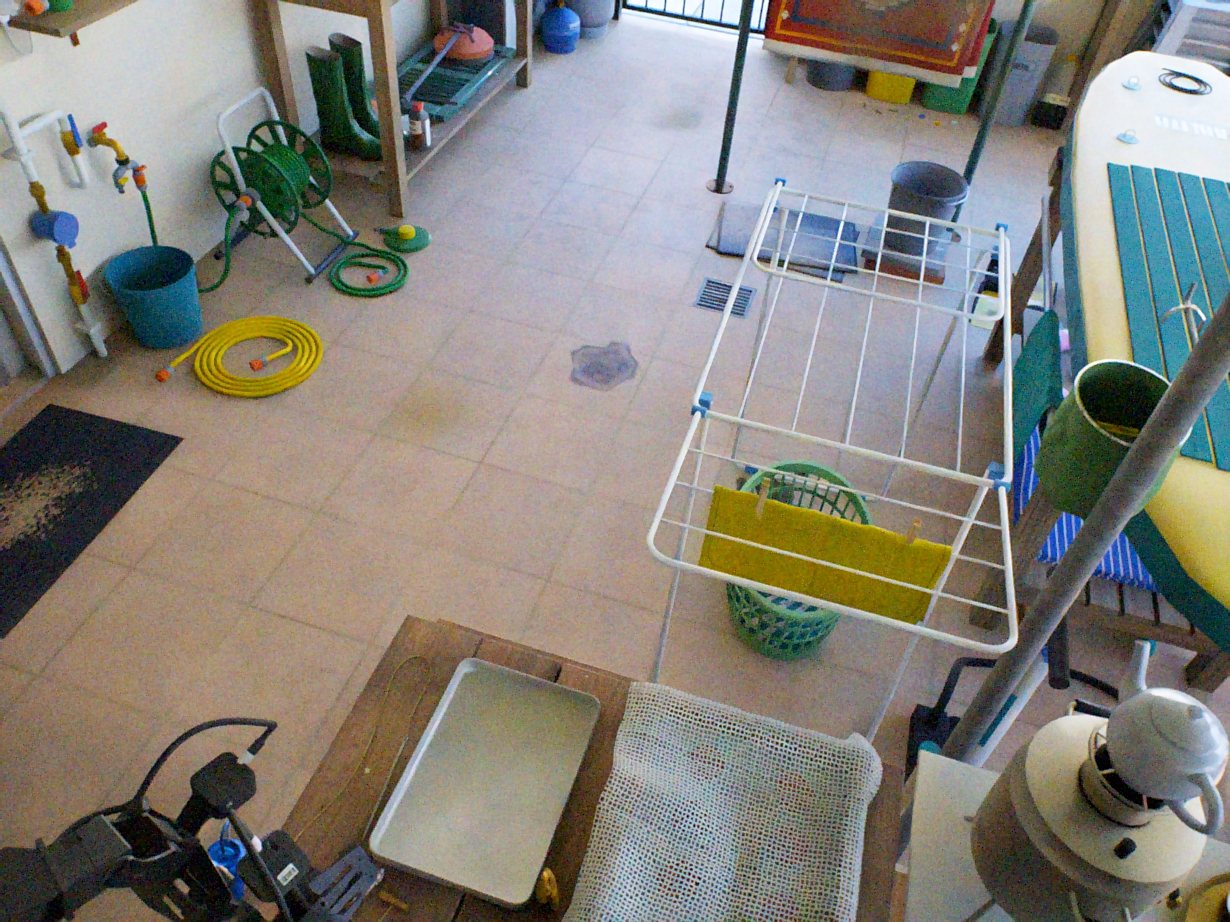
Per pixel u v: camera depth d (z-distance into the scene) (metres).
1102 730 1.204
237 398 2.851
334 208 3.437
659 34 5.137
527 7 4.271
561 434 2.842
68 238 2.630
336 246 3.465
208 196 3.303
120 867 0.794
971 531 2.682
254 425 2.774
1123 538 2.406
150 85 2.907
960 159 4.334
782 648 2.296
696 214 3.814
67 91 2.617
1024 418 2.288
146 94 2.901
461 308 3.253
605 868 1.146
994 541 2.661
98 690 2.136
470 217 3.674
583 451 2.798
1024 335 3.038
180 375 2.905
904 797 1.580
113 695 2.130
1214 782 1.014
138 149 2.928
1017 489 2.499
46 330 2.765
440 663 1.391
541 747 1.305
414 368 3.009
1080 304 2.023
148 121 2.938
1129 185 2.367
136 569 2.379
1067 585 1.226
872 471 2.827
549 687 1.359
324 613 2.327
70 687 2.136
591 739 1.322
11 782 1.973
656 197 3.887
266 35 3.275
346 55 3.521
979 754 1.995
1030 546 2.209
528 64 4.461
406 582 2.412
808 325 3.330
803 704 2.243
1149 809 1.058
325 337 3.087
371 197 3.725
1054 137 4.575
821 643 2.372
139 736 2.065
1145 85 2.854
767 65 4.944
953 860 1.390
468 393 2.943
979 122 4.634
